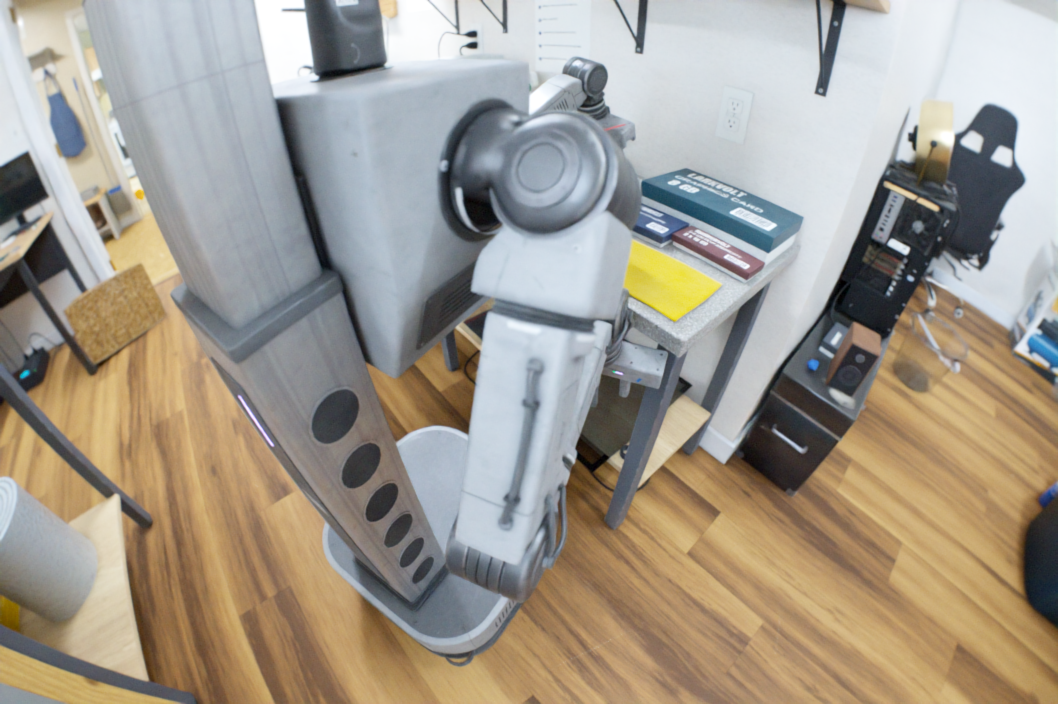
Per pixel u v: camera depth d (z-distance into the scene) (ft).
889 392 4.753
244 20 0.603
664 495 3.863
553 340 0.966
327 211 1.000
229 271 0.842
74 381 4.854
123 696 1.494
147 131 0.580
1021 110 4.104
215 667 2.511
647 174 3.306
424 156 0.914
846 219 2.459
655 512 3.737
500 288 1.001
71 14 5.324
